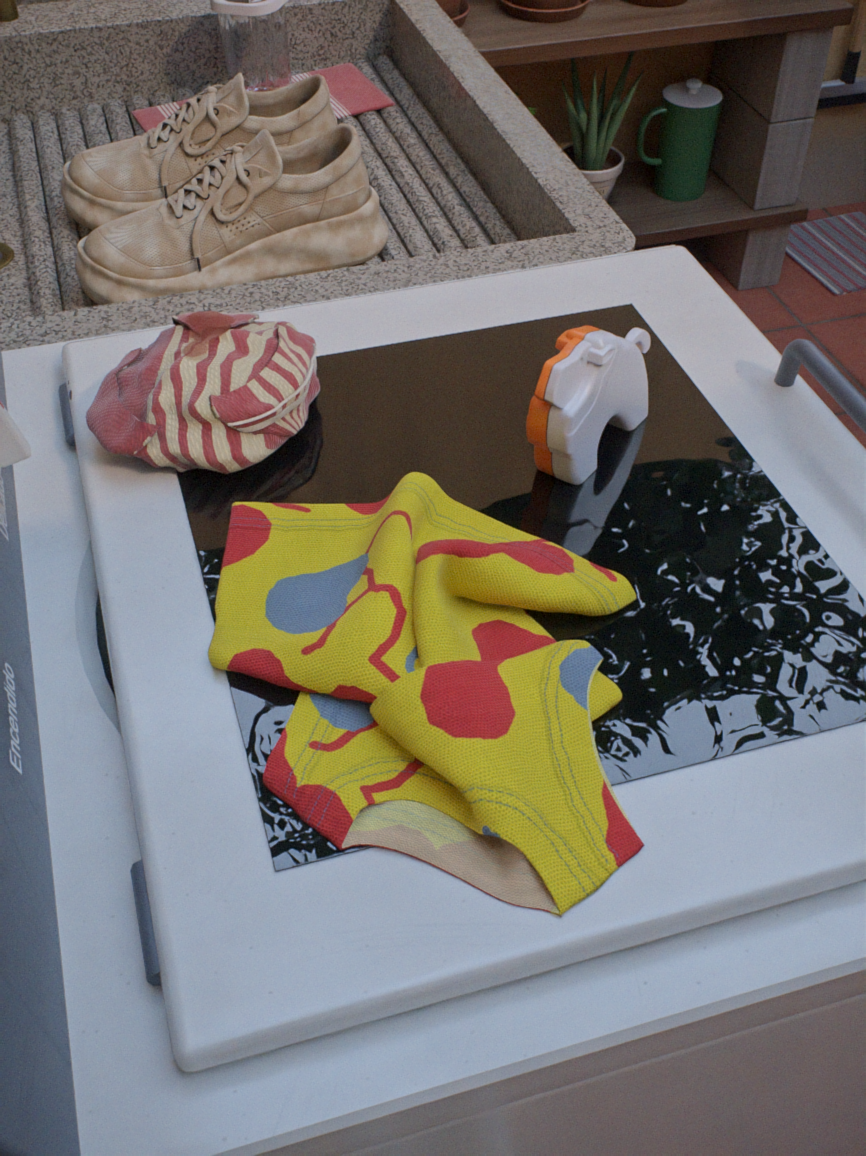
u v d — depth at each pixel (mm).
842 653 665
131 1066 524
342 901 556
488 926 547
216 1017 517
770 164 2519
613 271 950
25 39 1409
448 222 1254
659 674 654
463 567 661
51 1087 497
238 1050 513
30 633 705
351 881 564
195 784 602
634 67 2605
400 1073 522
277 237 1150
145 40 1448
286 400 767
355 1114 511
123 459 783
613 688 633
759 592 699
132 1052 529
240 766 610
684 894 559
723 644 670
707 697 643
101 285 1113
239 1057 517
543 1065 529
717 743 621
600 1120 590
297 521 735
